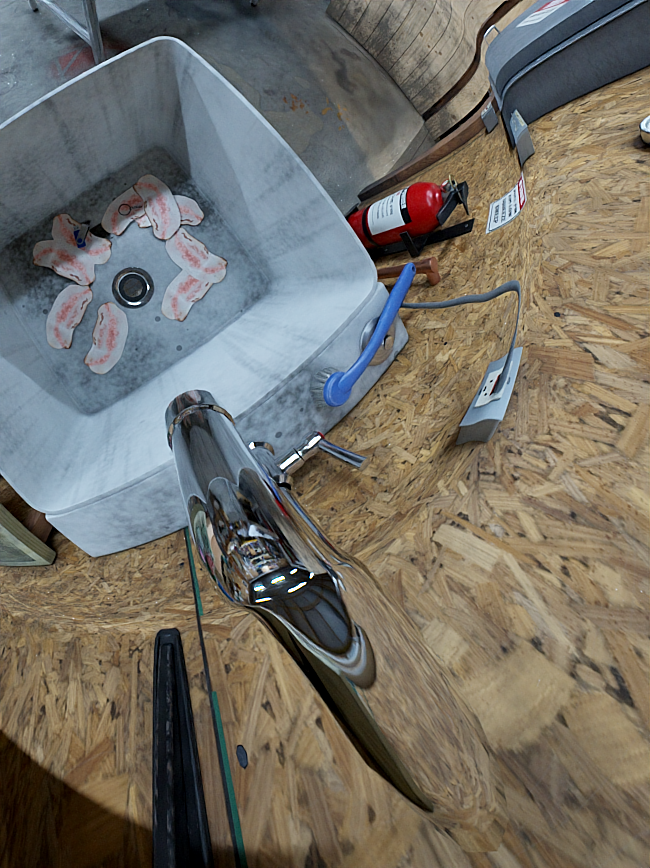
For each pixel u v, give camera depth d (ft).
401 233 1.484
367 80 4.448
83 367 1.942
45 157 1.598
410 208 1.358
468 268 0.806
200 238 2.099
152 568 0.610
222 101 1.314
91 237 2.117
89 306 2.031
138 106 1.709
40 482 1.015
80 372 1.935
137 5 4.966
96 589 0.500
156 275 2.058
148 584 0.495
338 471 0.643
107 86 1.401
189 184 2.187
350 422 0.837
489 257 0.632
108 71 1.310
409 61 3.644
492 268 0.565
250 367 1.211
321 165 4.075
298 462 0.690
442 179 1.793
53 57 4.720
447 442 0.245
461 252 0.949
